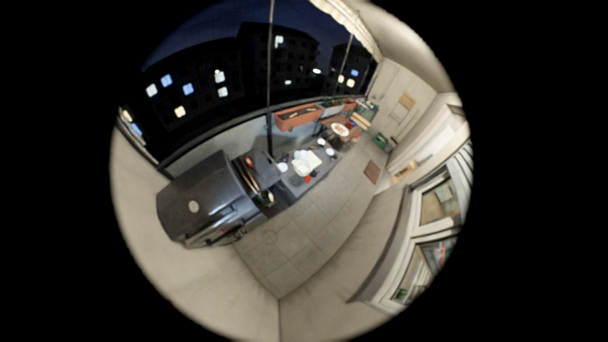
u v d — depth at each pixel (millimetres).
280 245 1125
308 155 1238
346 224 1335
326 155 1275
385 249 508
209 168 465
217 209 431
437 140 1492
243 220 578
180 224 319
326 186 1661
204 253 491
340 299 352
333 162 1227
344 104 1363
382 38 474
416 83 885
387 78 1464
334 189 1645
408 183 838
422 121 1101
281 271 927
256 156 747
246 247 1048
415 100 1130
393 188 1137
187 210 357
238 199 492
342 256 913
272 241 1143
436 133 699
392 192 1094
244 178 643
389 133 2274
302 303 488
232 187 482
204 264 402
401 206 724
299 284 832
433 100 699
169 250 223
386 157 2345
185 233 327
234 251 944
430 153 1942
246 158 707
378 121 2405
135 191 160
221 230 505
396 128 2013
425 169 613
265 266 943
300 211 1406
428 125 818
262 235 1170
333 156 1275
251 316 241
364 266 533
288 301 586
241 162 705
